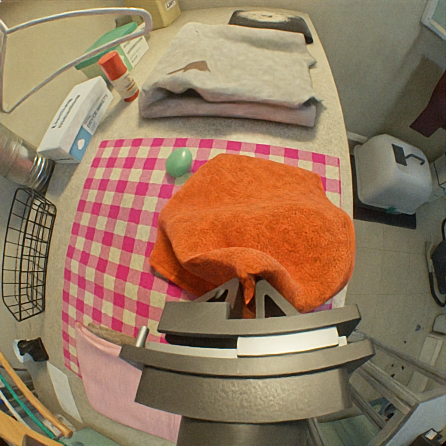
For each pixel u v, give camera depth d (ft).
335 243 0.476
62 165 1.034
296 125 0.882
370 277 3.236
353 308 0.204
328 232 0.484
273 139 0.874
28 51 0.525
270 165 0.750
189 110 0.897
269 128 0.892
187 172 0.867
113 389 0.579
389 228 3.403
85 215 0.889
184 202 0.727
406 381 2.209
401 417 0.350
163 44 1.265
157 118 0.993
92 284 0.790
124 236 0.831
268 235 0.511
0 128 0.513
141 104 0.900
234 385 0.167
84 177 0.967
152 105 0.926
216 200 0.698
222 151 0.871
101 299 0.771
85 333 0.664
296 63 0.955
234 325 0.229
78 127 0.888
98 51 0.475
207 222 0.563
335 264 0.463
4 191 0.800
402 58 1.245
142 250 0.805
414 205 2.642
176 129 0.953
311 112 0.775
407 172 2.238
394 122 2.502
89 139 1.023
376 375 0.905
